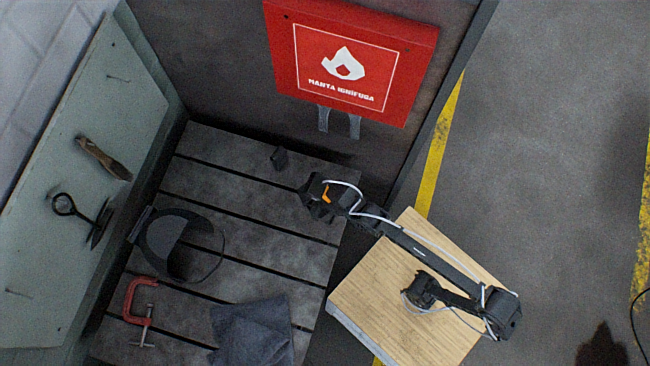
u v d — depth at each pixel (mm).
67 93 1156
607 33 2972
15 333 1215
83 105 1218
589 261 2551
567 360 2403
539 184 2676
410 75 1126
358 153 1804
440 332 1745
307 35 1102
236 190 1764
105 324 1620
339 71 1203
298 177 1781
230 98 1695
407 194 2651
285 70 1282
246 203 1750
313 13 1030
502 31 2967
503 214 2623
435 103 1285
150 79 1513
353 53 1112
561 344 2425
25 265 1177
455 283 1290
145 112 1544
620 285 2515
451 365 1712
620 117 2803
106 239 1536
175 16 1305
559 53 2925
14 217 1090
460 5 948
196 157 1800
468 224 2604
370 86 1224
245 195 1759
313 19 1041
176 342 1605
